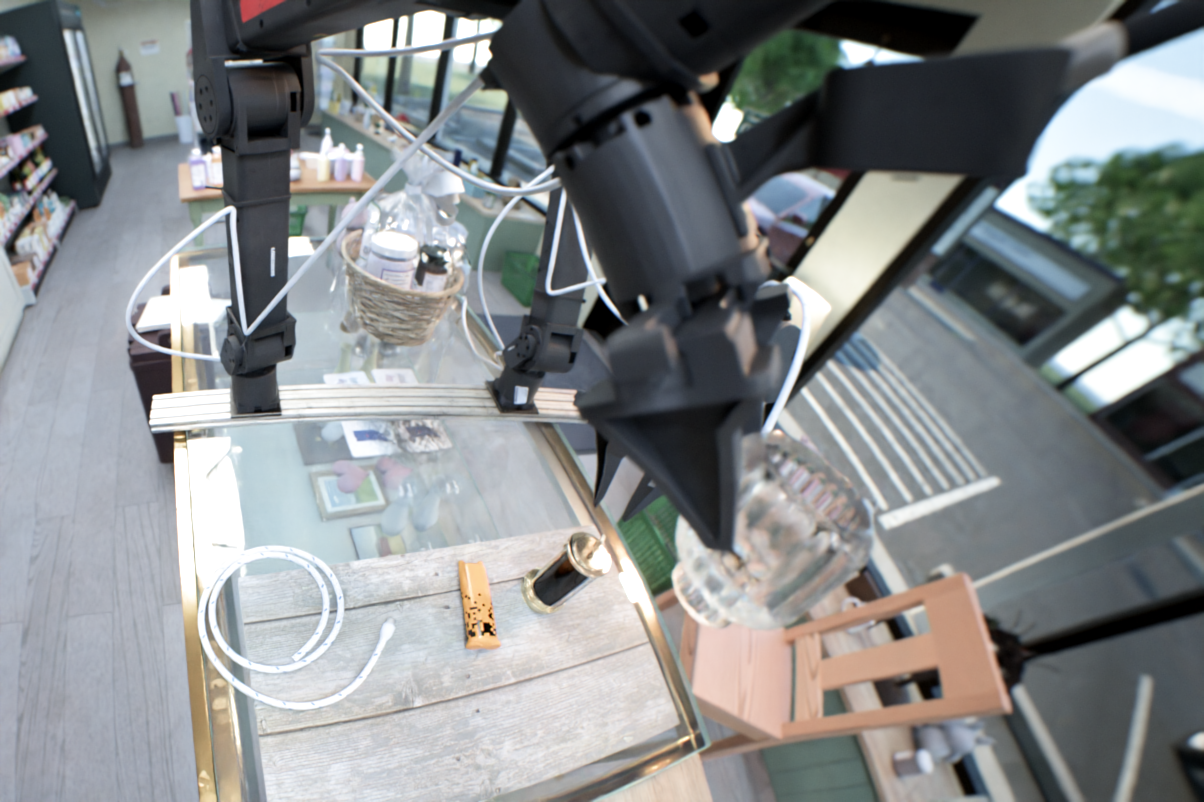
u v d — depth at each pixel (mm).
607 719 379
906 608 502
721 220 75
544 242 416
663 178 79
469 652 431
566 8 62
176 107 4698
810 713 663
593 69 71
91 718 1335
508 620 445
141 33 3894
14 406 2119
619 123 81
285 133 281
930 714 364
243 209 332
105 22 3676
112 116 4864
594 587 457
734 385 72
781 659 820
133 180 4151
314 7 140
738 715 771
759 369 67
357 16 143
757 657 837
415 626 450
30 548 1669
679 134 70
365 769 382
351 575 483
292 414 589
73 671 1415
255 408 579
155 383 1475
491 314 2400
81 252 3090
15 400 2144
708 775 1056
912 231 482
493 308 2439
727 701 795
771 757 998
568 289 399
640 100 75
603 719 380
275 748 397
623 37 58
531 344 475
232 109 251
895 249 552
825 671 673
